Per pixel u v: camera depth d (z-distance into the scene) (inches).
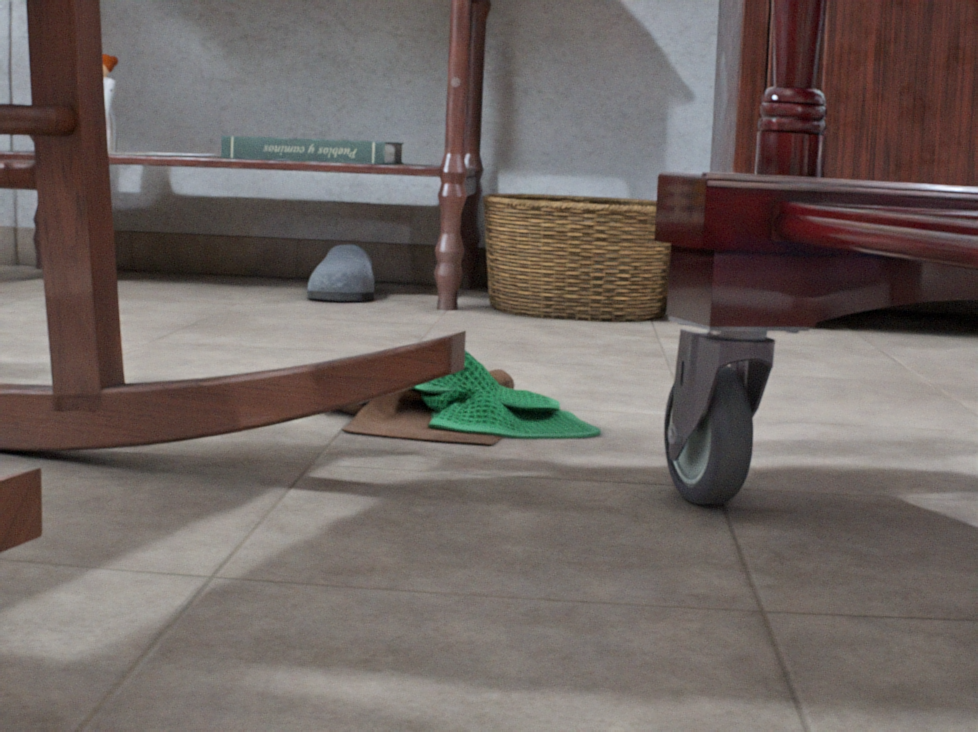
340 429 49.37
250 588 31.33
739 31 83.34
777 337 81.33
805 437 51.83
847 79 82.55
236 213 102.58
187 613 29.40
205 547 34.28
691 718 25.12
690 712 25.40
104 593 30.33
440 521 37.87
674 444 40.95
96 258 41.22
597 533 37.40
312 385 39.33
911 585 33.74
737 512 40.28
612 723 24.77
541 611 30.79
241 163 87.94
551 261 84.01
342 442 47.24
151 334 70.49
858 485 44.33
